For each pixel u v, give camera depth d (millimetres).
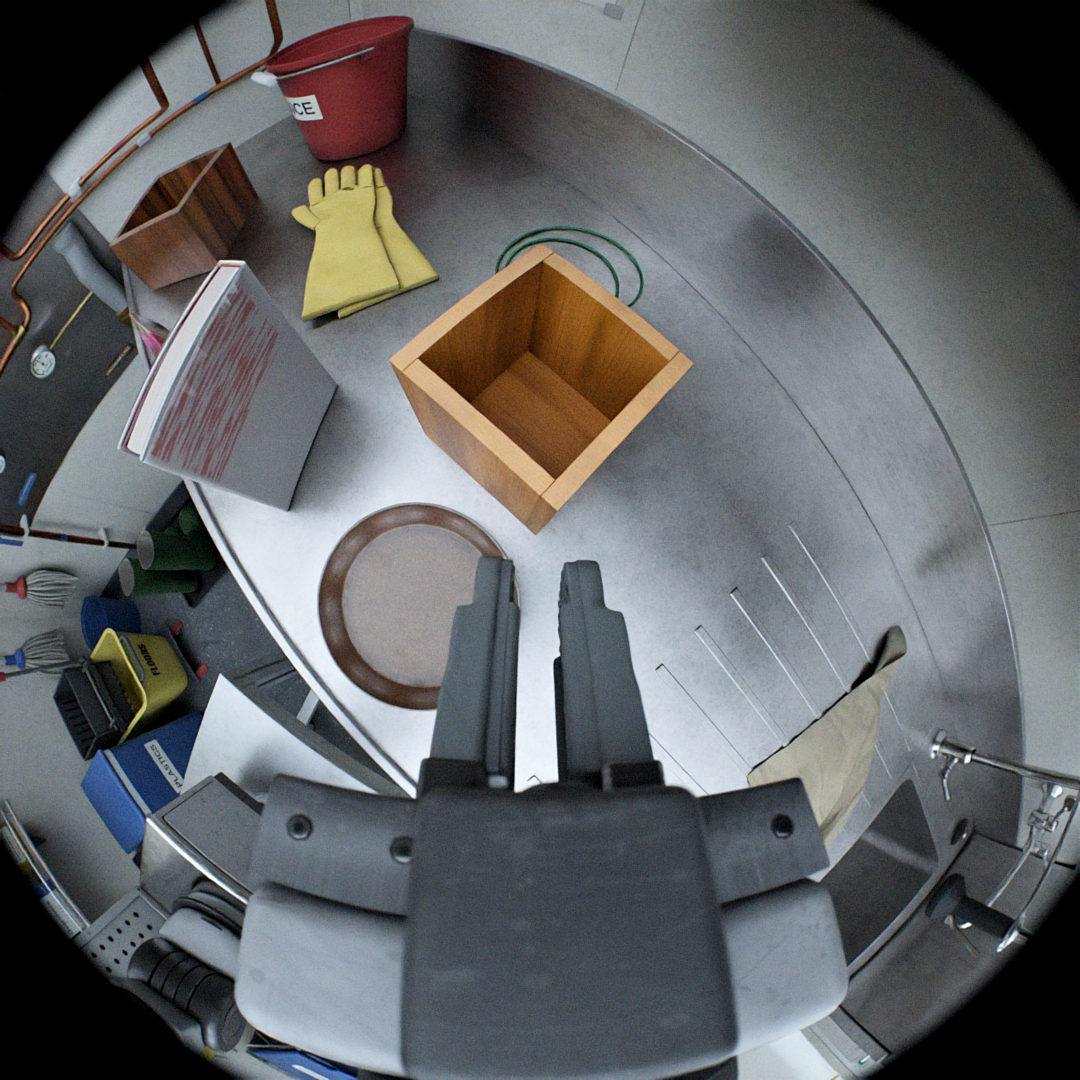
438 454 364
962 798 428
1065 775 145
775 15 84
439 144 404
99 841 404
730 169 264
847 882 583
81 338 385
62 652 641
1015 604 261
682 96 222
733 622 385
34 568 539
